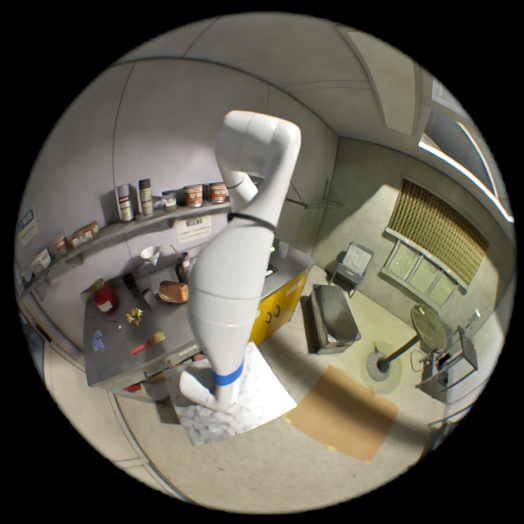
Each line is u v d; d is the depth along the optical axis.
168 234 0.820
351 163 1.614
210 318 0.138
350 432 0.543
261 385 0.421
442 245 0.971
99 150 0.229
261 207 0.139
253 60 0.261
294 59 0.227
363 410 0.720
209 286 0.135
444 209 0.809
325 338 1.228
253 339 1.132
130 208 0.482
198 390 0.168
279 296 1.027
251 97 0.594
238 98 0.556
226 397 0.161
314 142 1.278
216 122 0.608
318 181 1.736
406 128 0.442
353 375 1.094
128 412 0.401
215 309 0.137
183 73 0.217
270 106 0.725
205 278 0.136
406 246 1.445
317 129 1.182
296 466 0.315
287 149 0.127
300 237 2.126
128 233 0.606
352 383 1.016
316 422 0.715
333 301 1.563
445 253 0.951
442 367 0.540
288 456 0.426
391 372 1.012
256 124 0.114
